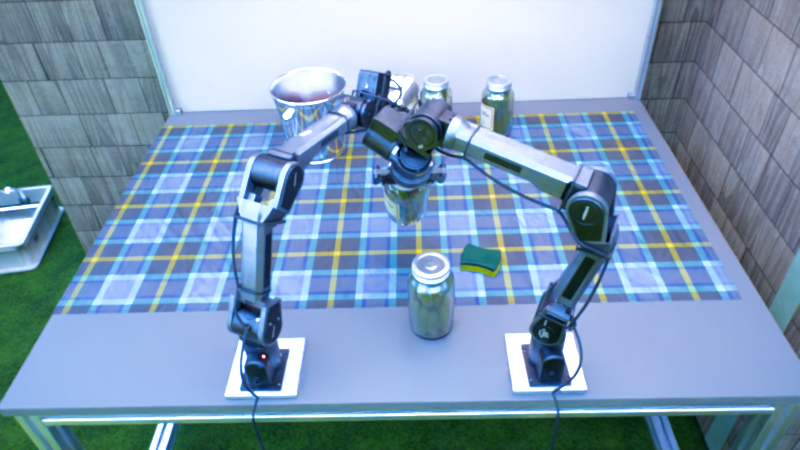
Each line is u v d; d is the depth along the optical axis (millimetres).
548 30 1880
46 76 2113
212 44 1918
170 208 1656
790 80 1505
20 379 1237
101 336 1316
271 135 1928
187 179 1759
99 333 1323
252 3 1836
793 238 1505
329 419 1215
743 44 1721
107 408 1181
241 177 1756
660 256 1433
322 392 1183
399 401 1160
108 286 1433
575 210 911
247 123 1992
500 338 1267
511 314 1316
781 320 1562
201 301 1383
